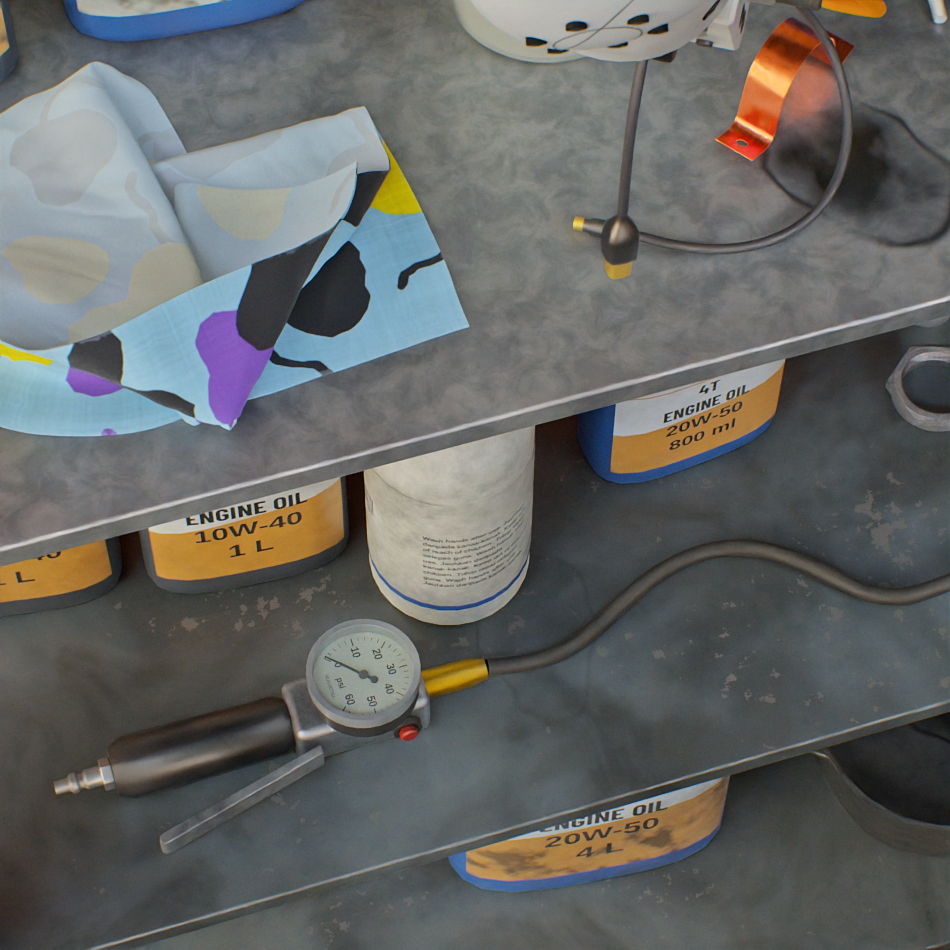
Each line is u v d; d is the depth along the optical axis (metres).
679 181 1.188
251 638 1.524
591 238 1.171
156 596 1.538
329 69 1.220
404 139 1.199
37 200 1.169
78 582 1.510
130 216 1.158
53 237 1.153
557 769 1.482
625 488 1.576
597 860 1.823
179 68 1.220
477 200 1.182
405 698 1.443
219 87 1.215
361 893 1.853
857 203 1.182
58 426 1.118
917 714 1.505
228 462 1.111
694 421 1.537
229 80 1.217
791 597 1.538
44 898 1.442
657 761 1.485
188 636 1.524
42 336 1.110
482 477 1.401
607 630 1.527
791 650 1.521
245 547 1.502
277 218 1.170
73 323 1.117
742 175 1.190
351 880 1.455
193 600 1.536
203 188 1.174
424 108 1.209
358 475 1.580
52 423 1.119
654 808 1.773
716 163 1.193
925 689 1.508
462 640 1.523
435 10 1.239
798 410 1.604
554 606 1.535
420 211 1.177
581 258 1.166
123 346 1.087
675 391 1.502
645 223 1.176
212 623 1.529
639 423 1.520
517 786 1.477
